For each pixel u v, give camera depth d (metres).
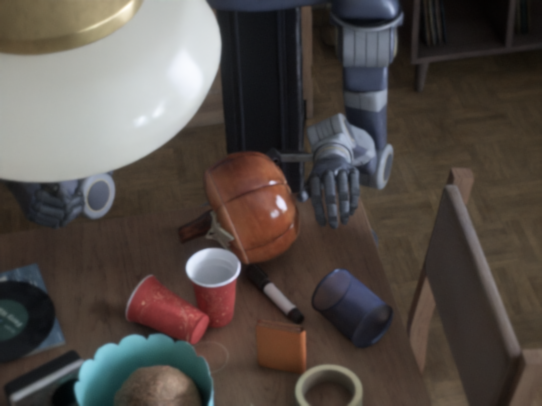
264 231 1.815
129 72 0.969
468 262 1.755
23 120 0.951
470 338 1.745
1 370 1.776
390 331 1.806
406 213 3.096
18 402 1.628
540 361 1.581
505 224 3.051
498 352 1.638
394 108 3.431
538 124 3.353
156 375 1.603
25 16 0.959
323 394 1.721
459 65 3.578
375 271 1.903
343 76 2.151
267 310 1.849
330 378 1.730
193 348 1.636
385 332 1.793
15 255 1.961
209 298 1.771
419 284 2.038
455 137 3.322
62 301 1.879
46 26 0.958
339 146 1.961
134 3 0.999
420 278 2.033
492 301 1.680
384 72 2.136
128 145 0.981
